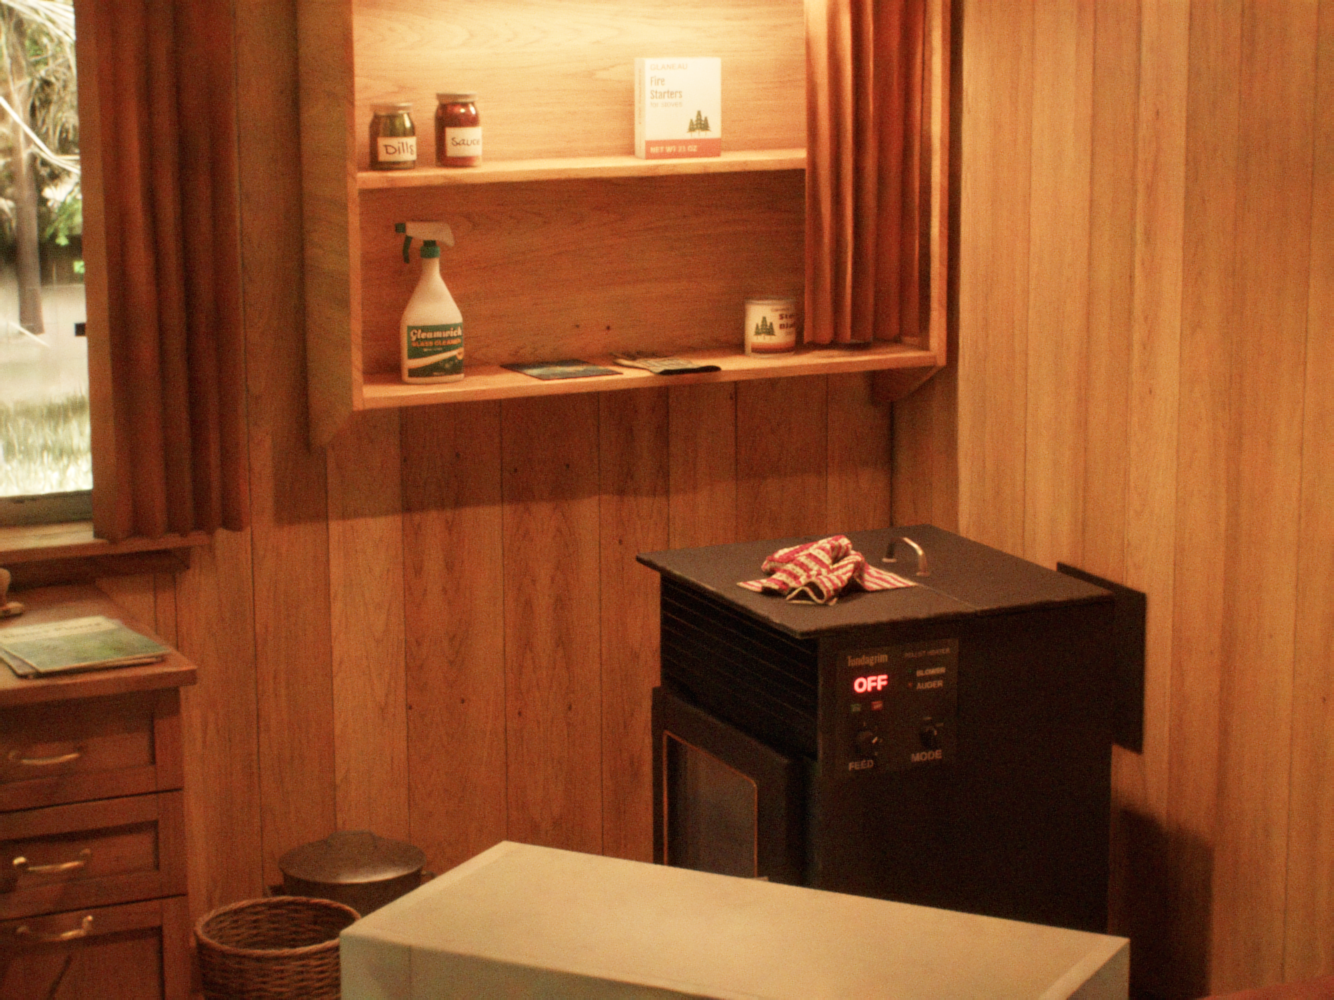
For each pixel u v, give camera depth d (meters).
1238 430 4.570
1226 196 4.547
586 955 3.125
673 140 5.157
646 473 5.376
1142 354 4.791
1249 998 3.446
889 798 4.409
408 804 5.296
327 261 4.921
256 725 5.149
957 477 5.365
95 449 4.868
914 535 4.914
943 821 4.455
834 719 4.345
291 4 4.951
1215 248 4.584
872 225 5.246
